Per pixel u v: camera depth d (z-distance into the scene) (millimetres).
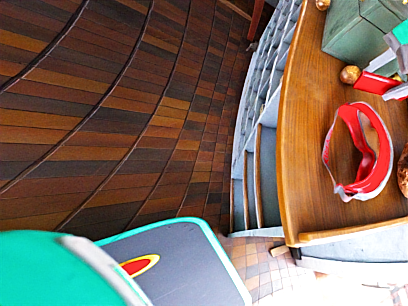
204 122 760
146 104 676
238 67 973
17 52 619
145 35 761
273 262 822
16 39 629
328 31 372
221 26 971
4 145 556
